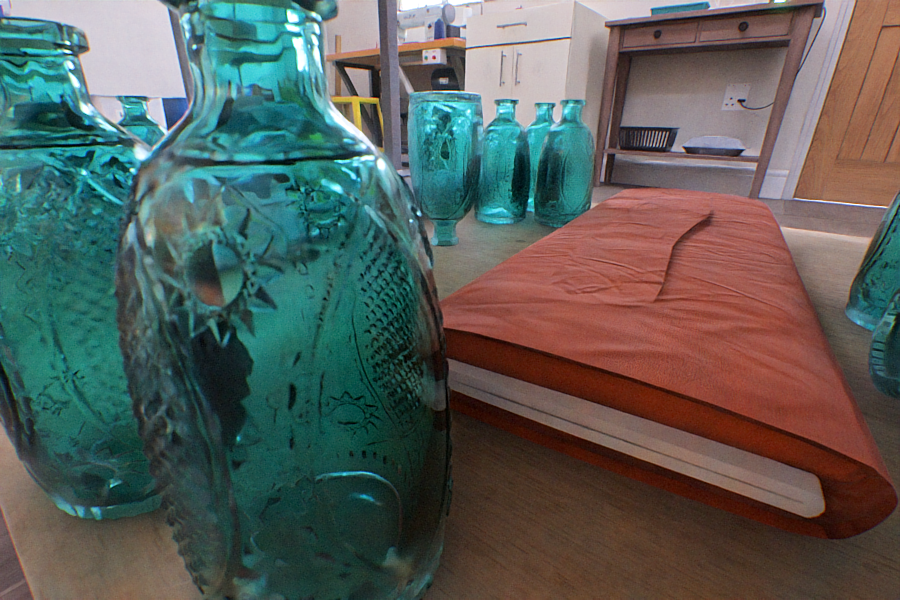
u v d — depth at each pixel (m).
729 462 0.145
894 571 0.142
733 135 2.148
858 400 0.232
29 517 0.156
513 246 0.508
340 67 3.020
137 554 0.144
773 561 0.145
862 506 0.133
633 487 0.175
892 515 0.163
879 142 1.849
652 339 0.188
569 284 0.245
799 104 1.959
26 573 0.137
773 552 0.149
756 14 1.750
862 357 0.275
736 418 0.149
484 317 0.211
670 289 0.240
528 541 0.152
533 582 0.138
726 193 2.233
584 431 0.171
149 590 0.133
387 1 0.921
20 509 0.159
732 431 0.149
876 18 1.730
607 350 0.179
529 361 0.186
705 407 0.154
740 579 0.140
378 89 3.335
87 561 0.141
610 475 0.181
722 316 0.212
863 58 1.791
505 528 0.157
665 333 0.194
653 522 0.160
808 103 1.940
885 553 0.148
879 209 1.885
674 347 0.183
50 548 0.145
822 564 0.144
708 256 0.302
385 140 1.052
